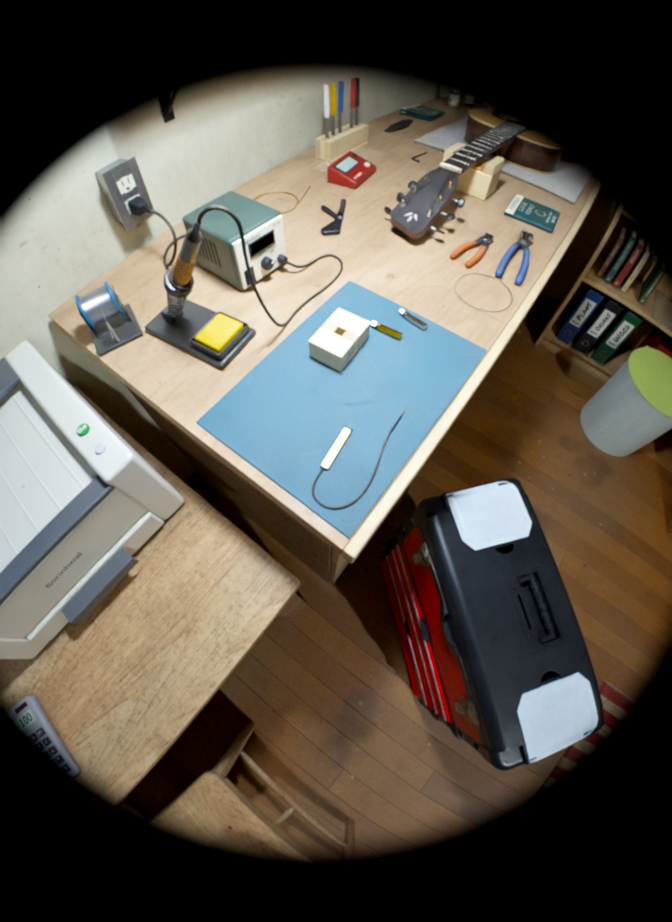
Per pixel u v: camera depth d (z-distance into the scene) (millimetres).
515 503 682
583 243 1404
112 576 489
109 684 474
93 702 463
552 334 1596
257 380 497
